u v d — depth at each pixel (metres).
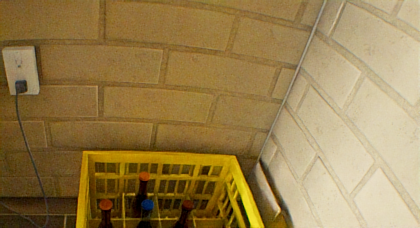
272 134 0.841
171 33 0.604
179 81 0.704
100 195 0.881
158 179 0.853
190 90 0.729
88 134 0.808
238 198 1.079
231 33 0.612
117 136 0.824
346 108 0.532
